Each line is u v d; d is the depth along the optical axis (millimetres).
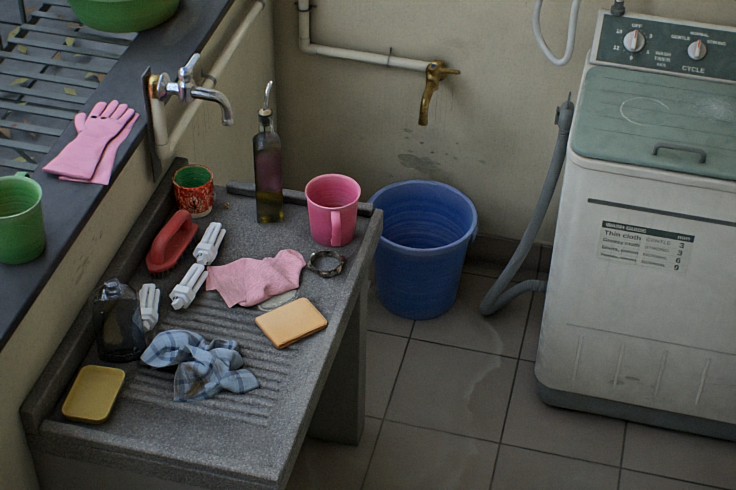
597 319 2903
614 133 2665
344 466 3012
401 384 3220
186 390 2248
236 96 3047
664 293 2803
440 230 3472
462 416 3141
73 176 2306
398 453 3046
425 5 3107
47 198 2269
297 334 2351
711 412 3005
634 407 3076
